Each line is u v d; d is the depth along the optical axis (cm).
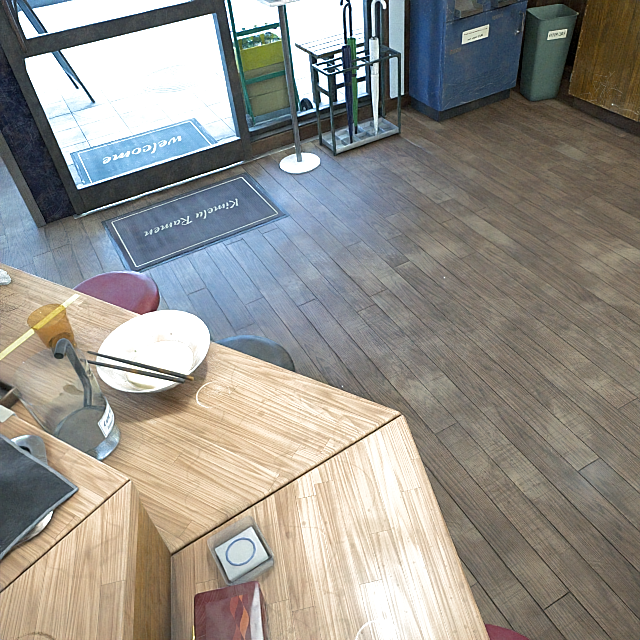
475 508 182.0
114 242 310.0
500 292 254.5
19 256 308.6
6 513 68.4
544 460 192.2
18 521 67.9
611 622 155.2
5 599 62.1
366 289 263.9
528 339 232.6
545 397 210.9
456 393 215.8
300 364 233.5
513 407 208.9
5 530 67.2
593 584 162.5
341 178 339.0
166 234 310.6
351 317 251.2
